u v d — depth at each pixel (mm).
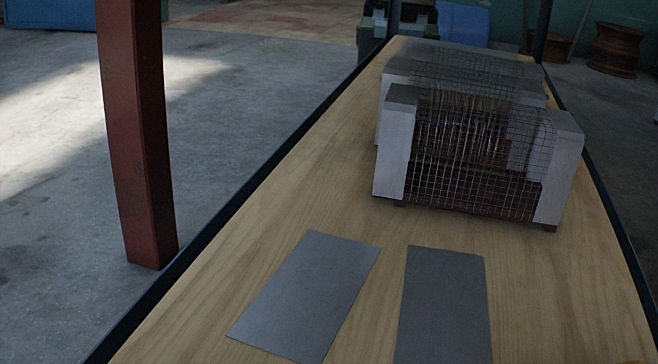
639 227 1179
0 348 687
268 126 1601
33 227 999
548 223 683
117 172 829
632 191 1369
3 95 1766
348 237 649
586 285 580
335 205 720
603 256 639
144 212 853
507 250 643
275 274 568
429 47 1015
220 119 1631
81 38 2704
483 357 469
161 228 893
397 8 1938
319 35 2982
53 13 2838
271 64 2294
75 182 1191
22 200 1092
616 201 1303
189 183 1231
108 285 864
